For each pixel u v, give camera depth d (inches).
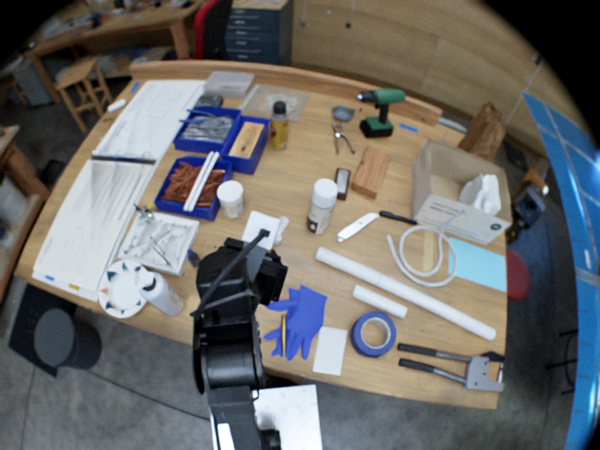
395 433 62.55
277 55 79.12
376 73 91.99
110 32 67.09
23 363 65.67
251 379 13.17
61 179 41.28
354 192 39.79
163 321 34.30
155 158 41.25
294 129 43.37
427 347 33.45
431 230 37.92
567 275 75.22
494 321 34.31
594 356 25.78
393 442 61.87
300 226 38.07
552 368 65.53
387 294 35.45
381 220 38.52
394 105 43.96
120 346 68.43
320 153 41.86
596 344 26.27
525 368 66.04
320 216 33.61
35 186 71.30
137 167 40.41
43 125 96.07
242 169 39.68
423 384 32.10
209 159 37.58
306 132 43.19
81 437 60.63
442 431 62.13
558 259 77.08
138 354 67.97
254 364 13.69
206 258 15.14
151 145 42.06
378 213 38.84
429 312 34.76
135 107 45.41
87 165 41.02
